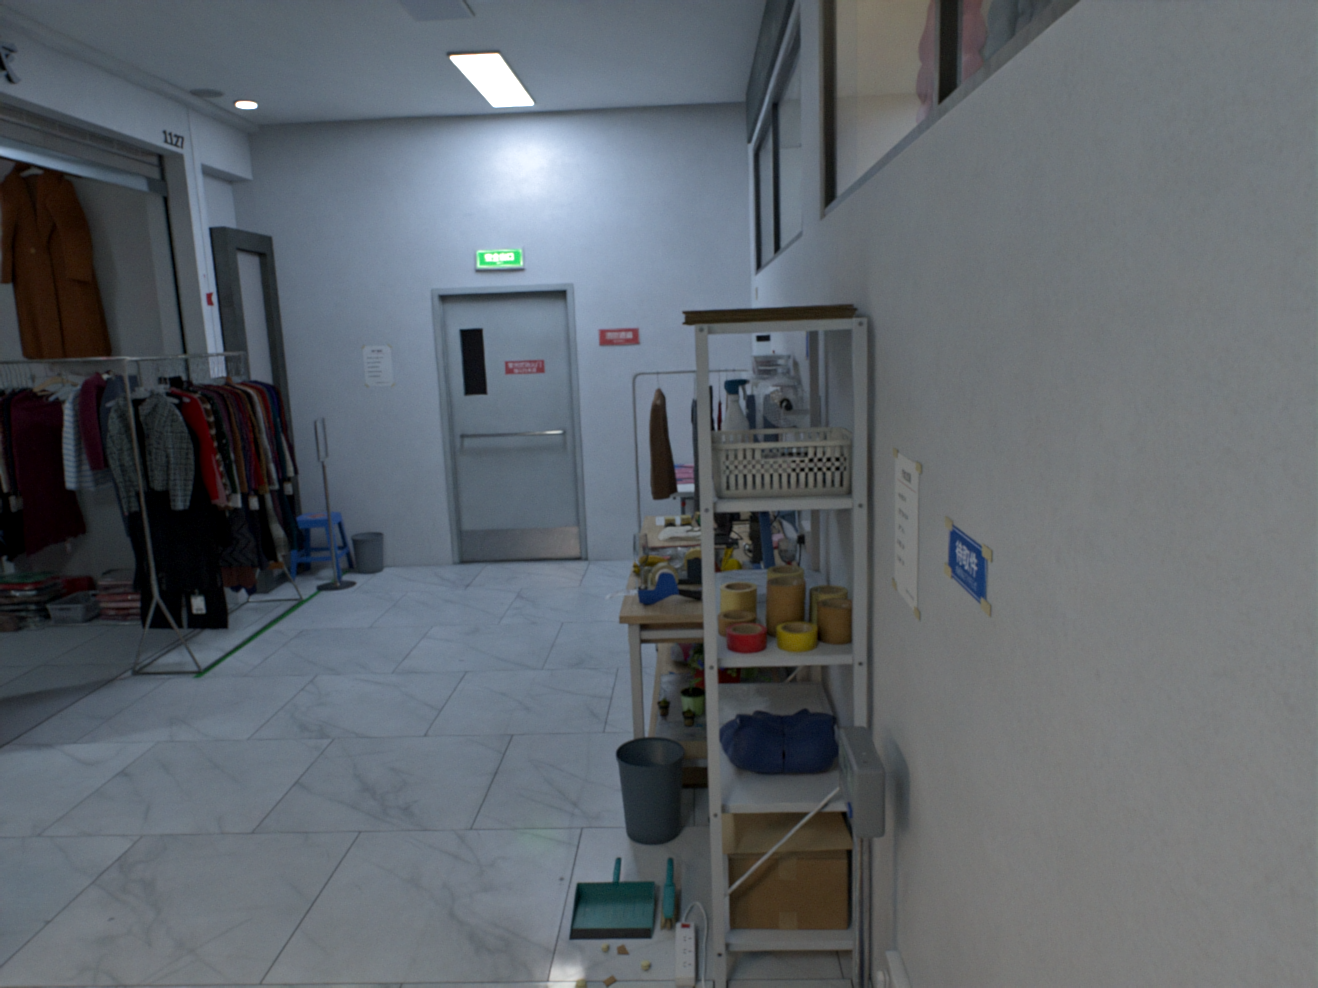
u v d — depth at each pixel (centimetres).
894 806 213.3
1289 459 66.9
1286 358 66.9
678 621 331.4
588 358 697.9
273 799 365.0
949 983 168.3
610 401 703.2
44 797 373.7
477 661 511.1
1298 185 65.0
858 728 209.3
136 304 629.4
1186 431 80.9
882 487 215.9
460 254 687.5
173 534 518.8
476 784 370.9
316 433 648.4
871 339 223.8
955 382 152.5
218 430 524.1
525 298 696.8
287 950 273.9
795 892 253.4
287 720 440.9
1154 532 87.2
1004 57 127.8
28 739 430.5
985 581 138.9
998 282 129.5
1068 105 103.8
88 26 458.2
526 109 661.3
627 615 332.2
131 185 557.2
